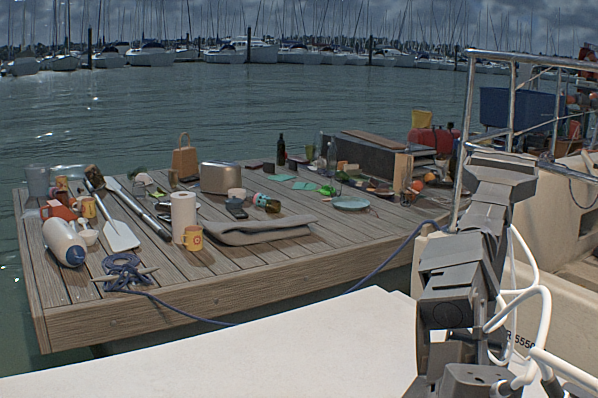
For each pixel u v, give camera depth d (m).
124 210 2.899
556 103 2.304
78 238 2.054
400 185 3.374
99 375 0.850
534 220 1.653
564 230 1.821
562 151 4.102
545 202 1.679
